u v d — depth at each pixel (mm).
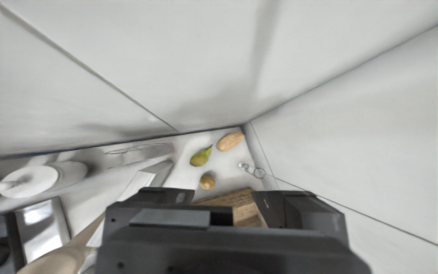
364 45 77
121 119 130
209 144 329
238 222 277
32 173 163
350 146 127
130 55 52
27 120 93
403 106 89
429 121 81
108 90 74
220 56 63
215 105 141
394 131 96
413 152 90
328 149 150
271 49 65
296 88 135
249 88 110
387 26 64
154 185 192
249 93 123
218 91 104
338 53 81
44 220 187
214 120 230
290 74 98
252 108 191
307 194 62
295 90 141
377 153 109
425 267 100
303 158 191
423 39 75
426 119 82
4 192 152
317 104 148
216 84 91
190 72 71
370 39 72
